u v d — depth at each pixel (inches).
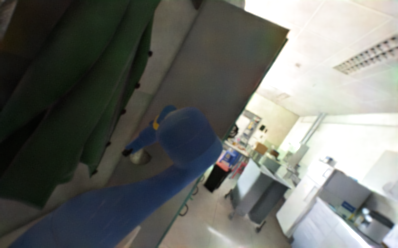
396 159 79.82
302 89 157.56
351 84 105.79
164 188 8.79
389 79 83.60
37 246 6.46
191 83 30.62
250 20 28.08
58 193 23.89
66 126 11.93
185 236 62.91
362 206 93.69
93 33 10.68
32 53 12.73
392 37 65.28
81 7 10.84
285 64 128.90
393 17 55.73
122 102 15.85
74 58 10.62
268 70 27.85
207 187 106.34
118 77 13.22
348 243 67.41
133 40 13.22
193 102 30.58
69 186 25.18
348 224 74.00
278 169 227.11
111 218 7.40
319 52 93.65
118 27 11.99
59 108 11.86
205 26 29.88
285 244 95.92
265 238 90.55
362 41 71.37
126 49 12.95
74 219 7.01
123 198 8.14
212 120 29.80
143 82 27.11
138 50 15.16
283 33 26.92
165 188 8.78
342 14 64.89
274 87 198.24
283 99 228.63
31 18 11.63
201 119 9.43
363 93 107.90
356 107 131.63
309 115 230.63
